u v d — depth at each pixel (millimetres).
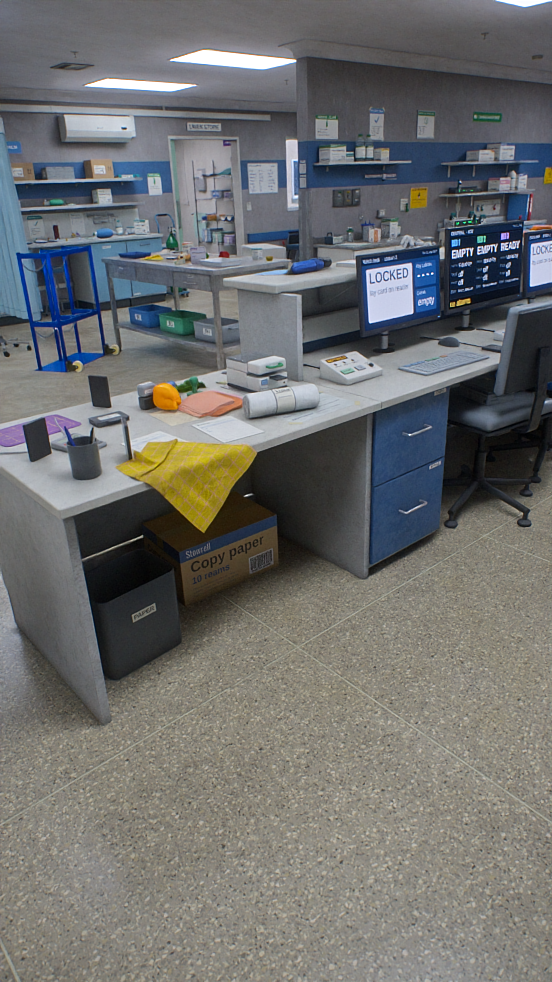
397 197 7227
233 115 9719
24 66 6487
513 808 1637
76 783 1757
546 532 2892
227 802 1684
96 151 8623
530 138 8495
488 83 7650
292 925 1399
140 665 2167
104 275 8583
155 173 9234
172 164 9357
